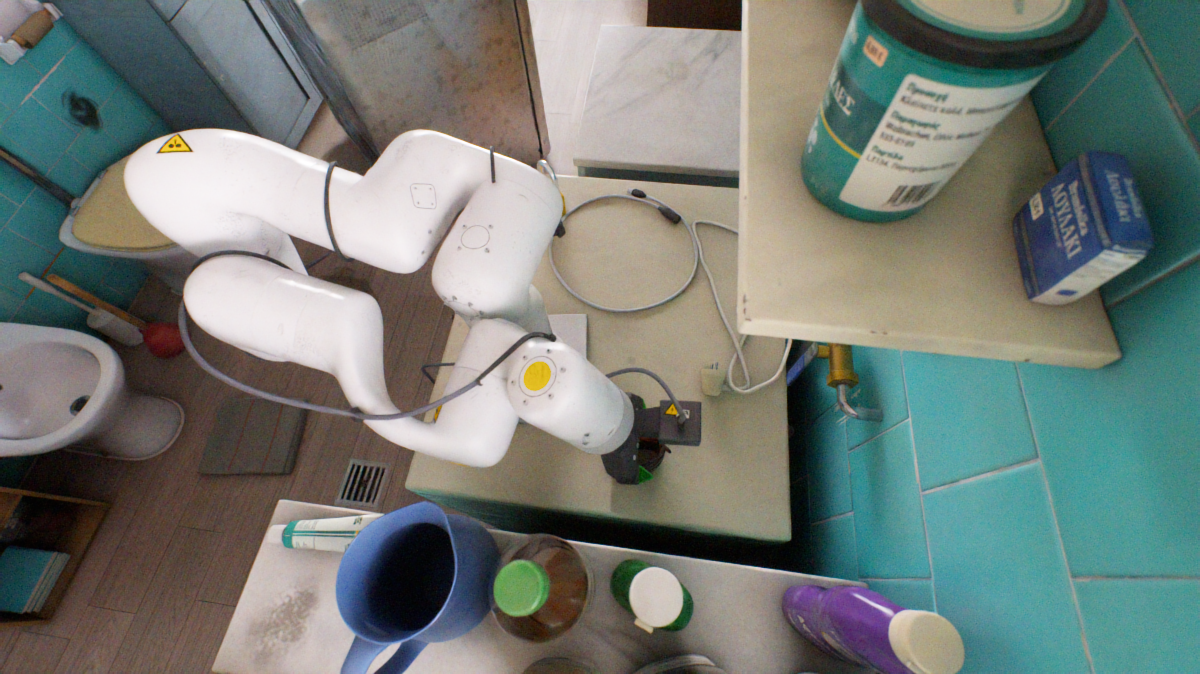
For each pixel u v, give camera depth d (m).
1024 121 0.373
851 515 0.621
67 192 1.579
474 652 0.541
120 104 1.753
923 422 0.487
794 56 0.415
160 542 1.488
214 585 1.431
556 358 0.417
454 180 0.524
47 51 1.534
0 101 1.439
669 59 1.073
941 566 0.437
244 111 1.821
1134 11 0.307
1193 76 0.269
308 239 0.512
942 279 0.316
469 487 0.692
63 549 1.478
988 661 0.371
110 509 1.536
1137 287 0.287
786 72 0.406
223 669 0.543
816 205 0.346
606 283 0.830
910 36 0.231
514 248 0.484
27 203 1.524
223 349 1.768
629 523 0.709
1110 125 0.315
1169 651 0.251
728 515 0.663
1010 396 0.376
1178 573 0.251
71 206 1.586
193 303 0.448
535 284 0.834
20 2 1.447
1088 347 0.292
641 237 0.869
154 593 1.428
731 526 0.657
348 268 1.901
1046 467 0.337
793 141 0.373
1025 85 0.242
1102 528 0.293
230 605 1.409
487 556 0.488
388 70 1.412
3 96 1.443
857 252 0.327
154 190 0.451
